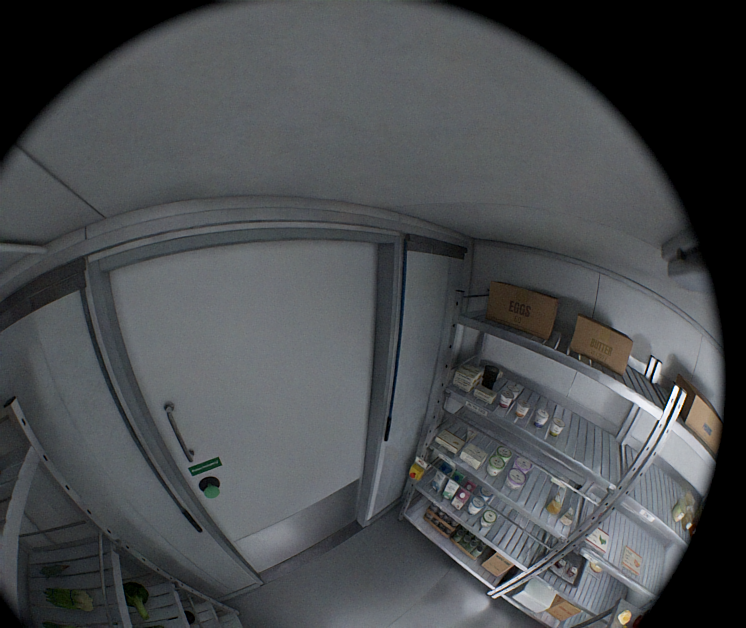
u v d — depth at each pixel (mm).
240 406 793
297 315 785
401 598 1148
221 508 914
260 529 1129
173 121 103
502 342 1143
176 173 232
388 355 989
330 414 1069
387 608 1093
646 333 380
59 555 241
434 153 222
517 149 133
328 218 541
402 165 290
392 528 1683
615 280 474
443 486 1369
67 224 195
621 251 230
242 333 700
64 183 88
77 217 198
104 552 337
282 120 157
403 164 285
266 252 636
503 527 1046
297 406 941
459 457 1161
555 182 161
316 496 1285
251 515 1043
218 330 652
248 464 910
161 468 594
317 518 1405
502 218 490
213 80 65
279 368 827
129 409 489
